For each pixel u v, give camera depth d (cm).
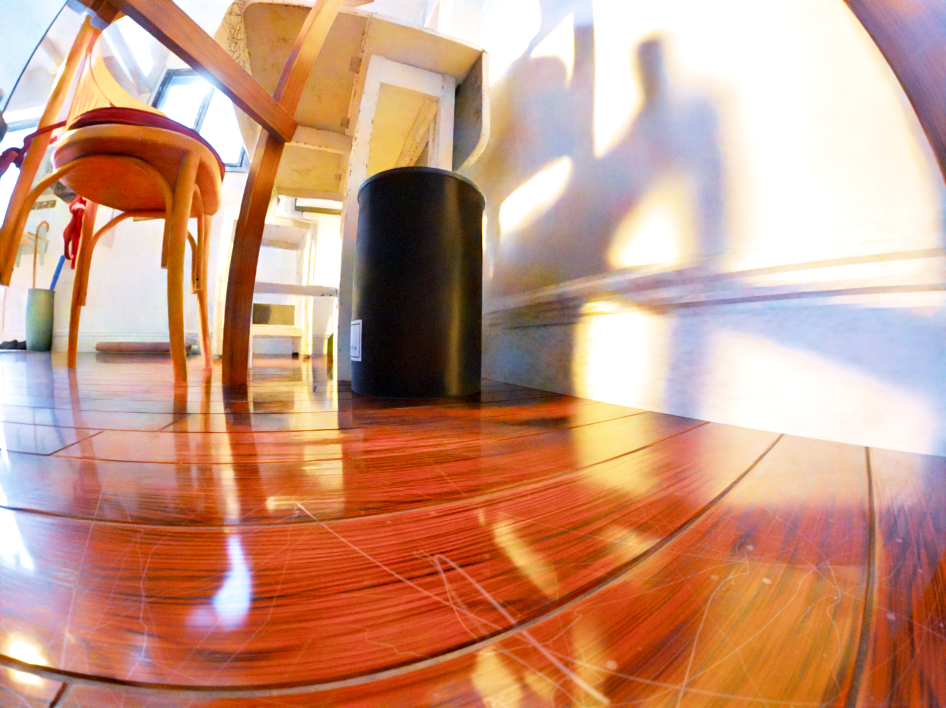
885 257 10.3
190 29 14.8
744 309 21.4
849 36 7.5
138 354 118.0
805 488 9.3
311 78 56.6
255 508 9.9
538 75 47.6
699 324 24.7
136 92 121.2
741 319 21.0
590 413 29.4
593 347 37.2
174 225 37.9
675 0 20.8
